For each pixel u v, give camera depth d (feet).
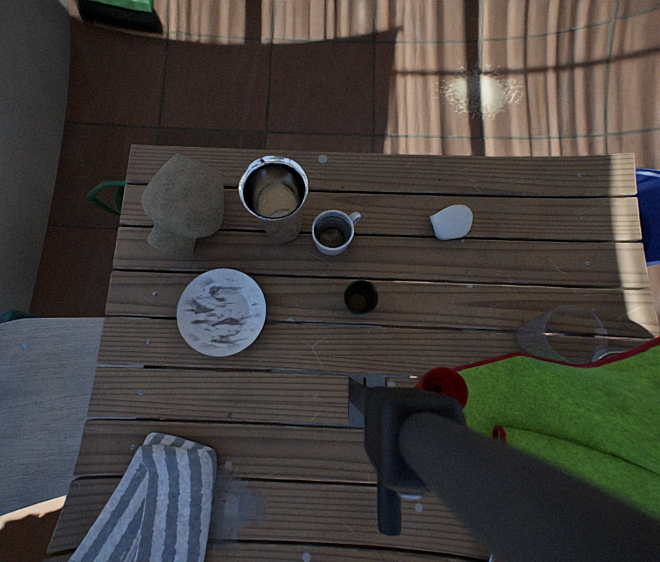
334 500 1.737
